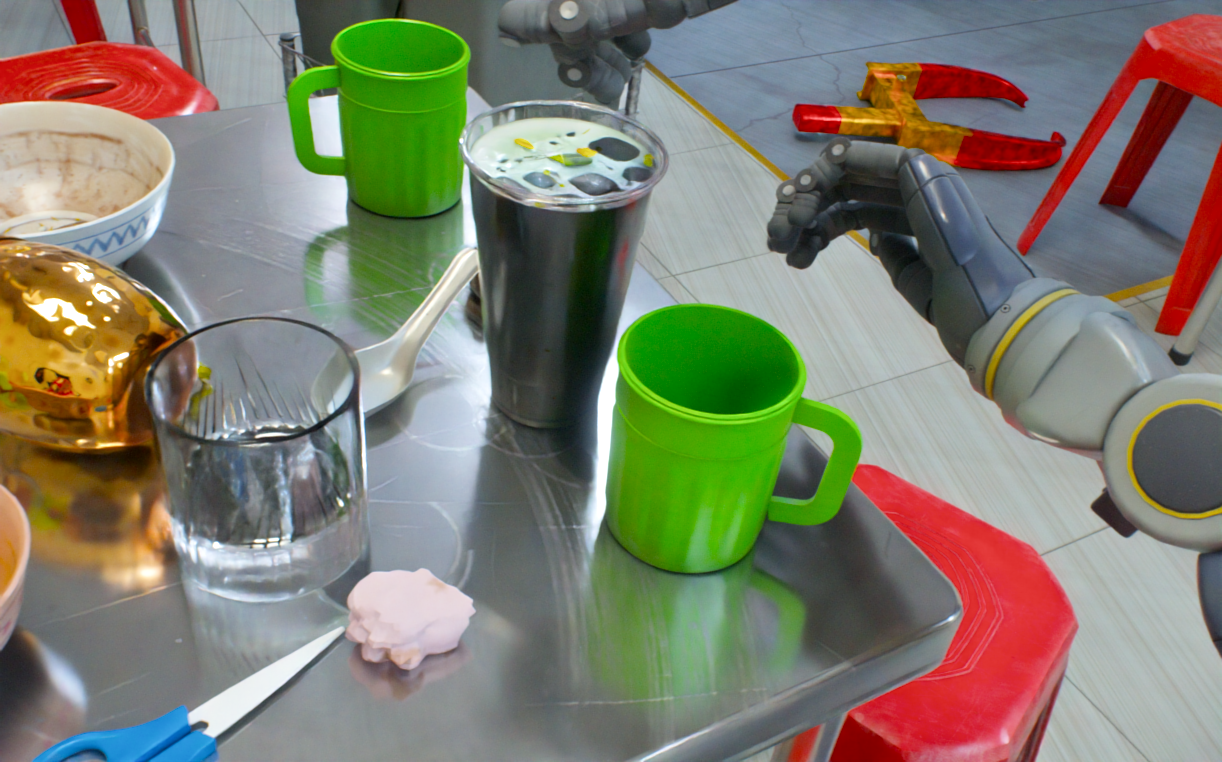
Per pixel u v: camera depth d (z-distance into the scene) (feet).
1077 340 1.509
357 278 2.263
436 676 1.563
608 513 1.783
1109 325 1.489
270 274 2.242
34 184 2.274
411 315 2.188
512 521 1.799
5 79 4.776
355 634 1.542
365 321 2.158
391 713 1.513
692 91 8.855
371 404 1.973
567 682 1.577
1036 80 9.672
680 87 8.885
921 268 1.863
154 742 1.424
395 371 2.039
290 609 1.626
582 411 1.975
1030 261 7.391
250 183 2.493
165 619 1.592
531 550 1.756
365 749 1.469
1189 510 1.365
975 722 2.796
